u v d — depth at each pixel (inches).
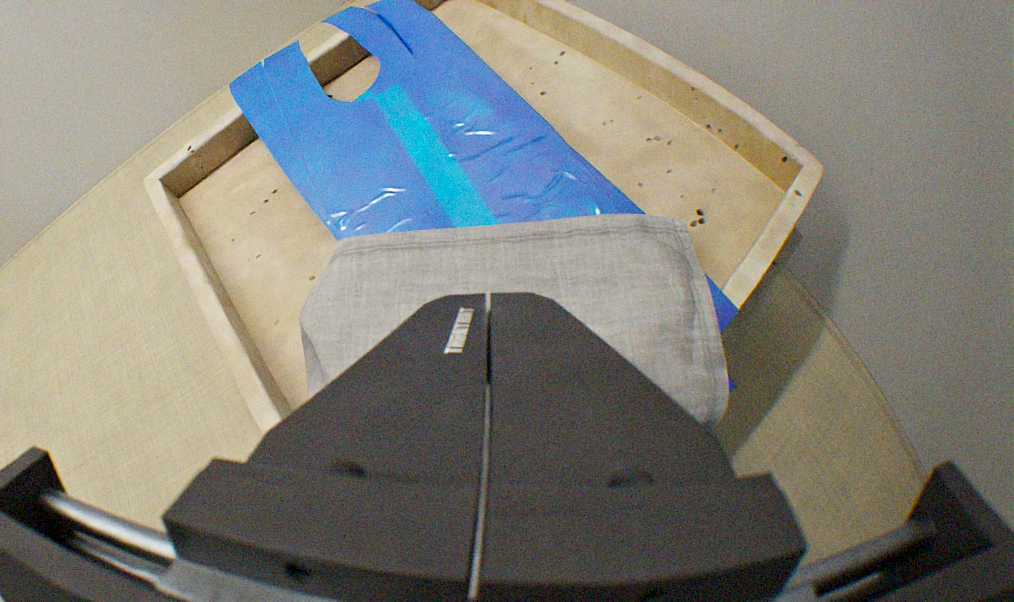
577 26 9.85
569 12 9.90
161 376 18.44
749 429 8.66
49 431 19.41
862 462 5.61
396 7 12.50
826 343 8.11
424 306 4.28
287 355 9.82
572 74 10.16
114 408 18.59
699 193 7.40
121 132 25.92
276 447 2.69
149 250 22.44
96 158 26.28
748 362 9.52
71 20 20.54
